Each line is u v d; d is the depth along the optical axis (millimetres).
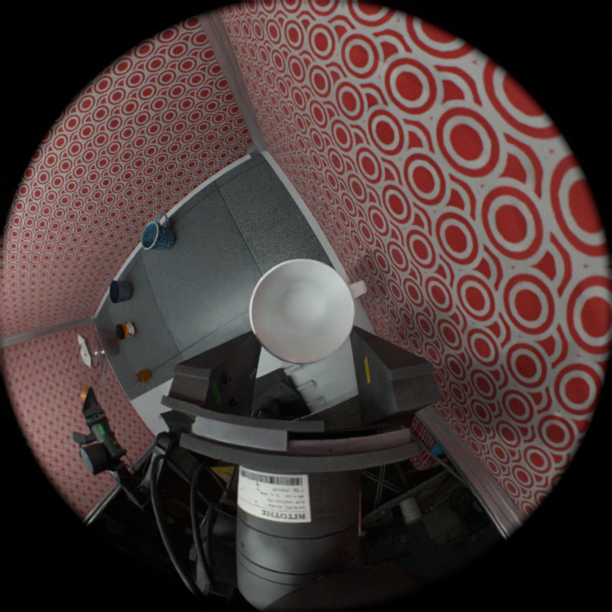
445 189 68
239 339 125
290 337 189
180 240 457
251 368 128
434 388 60
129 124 93
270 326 171
